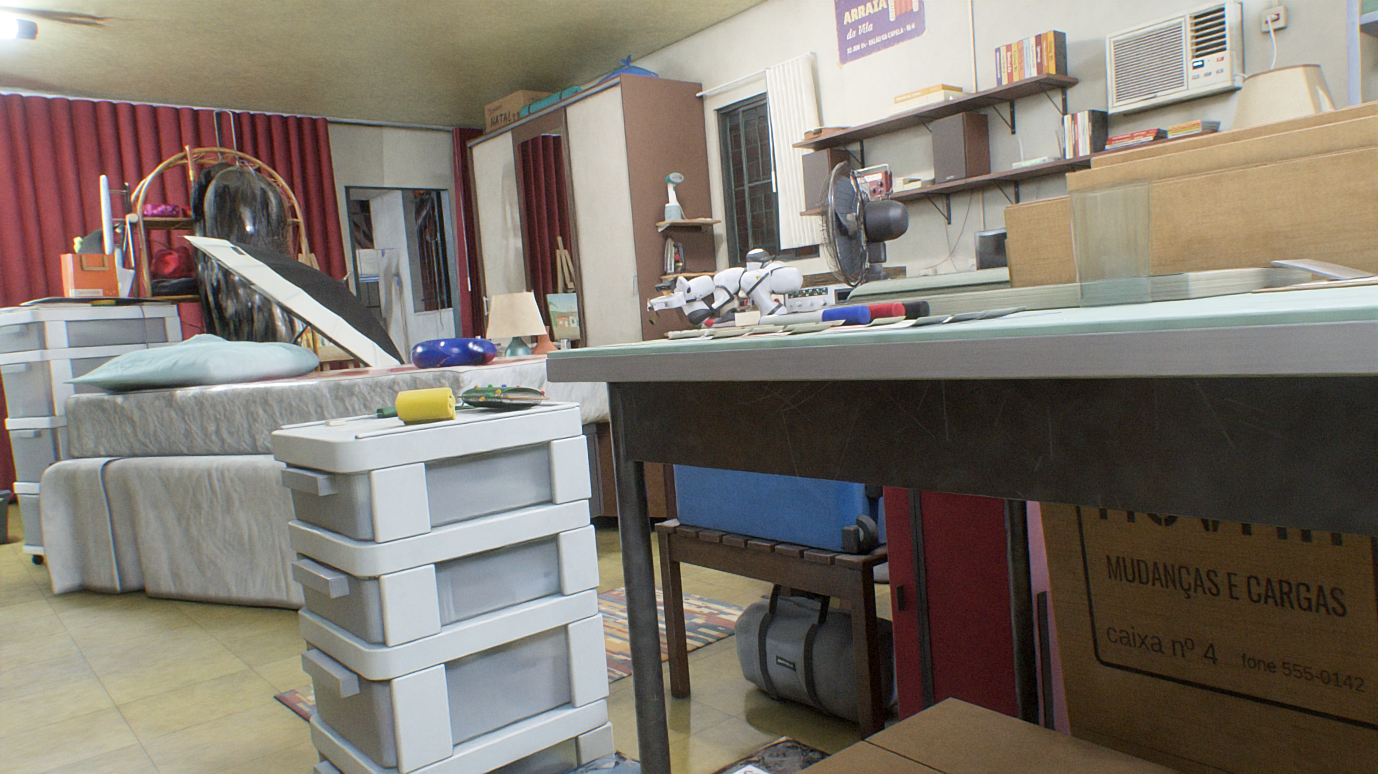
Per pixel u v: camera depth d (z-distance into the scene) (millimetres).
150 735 2057
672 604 1992
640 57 6303
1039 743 1027
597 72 6582
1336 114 976
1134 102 3773
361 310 4371
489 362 3572
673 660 2008
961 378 511
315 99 6695
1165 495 468
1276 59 3483
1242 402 437
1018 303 871
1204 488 454
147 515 3235
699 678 2113
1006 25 4282
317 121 7116
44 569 3920
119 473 3287
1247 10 3538
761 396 684
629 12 5391
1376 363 366
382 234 9987
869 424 609
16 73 5625
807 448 654
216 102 6574
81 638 2855
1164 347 426
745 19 5540
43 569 3922
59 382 3826
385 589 1280
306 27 5214
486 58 6046
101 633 2890
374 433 1270
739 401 703
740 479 1808
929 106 4335
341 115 7204
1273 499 431
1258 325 397
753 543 1770
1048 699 1396
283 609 2984
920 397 576
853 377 568
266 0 4777
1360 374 371
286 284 4030
